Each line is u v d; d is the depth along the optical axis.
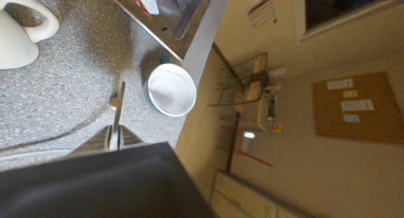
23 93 0.139
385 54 1.250
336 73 1.518
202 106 1.667
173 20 0.499
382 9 0.983
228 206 1.445
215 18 0.455
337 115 1.328
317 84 1.608
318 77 1.649
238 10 1.298
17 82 0.136
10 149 0.131
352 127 1.207
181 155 1.358
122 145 0.084
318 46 1.384
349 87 1.358
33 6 0.103
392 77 1.169
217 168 1.885
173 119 0.294
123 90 0.114
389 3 0.967
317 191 1.197
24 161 0.137
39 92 0.147
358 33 1.158
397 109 1.059
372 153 1.060
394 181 0.931
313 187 1.229
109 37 0.202
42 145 0.147
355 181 1.061
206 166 1.683
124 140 0.097
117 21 0.212
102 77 0.193
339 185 1.114
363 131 1.144
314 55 1.499
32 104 0.143
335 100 1.398
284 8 1.158
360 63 1.391
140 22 0.240
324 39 1.298
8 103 0.131
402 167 0.933
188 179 0.054
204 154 1.661
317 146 1.344
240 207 1.345
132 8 0.230
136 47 0.235
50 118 0.153
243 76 1.738
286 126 1.670
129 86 0.223
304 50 1.480
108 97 0.198
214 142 1.850
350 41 1.240
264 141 1.800
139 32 0.240
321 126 1.386
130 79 0.225
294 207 1.215
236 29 1.502
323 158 1.268
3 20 0.098
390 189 0.929
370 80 1.261
